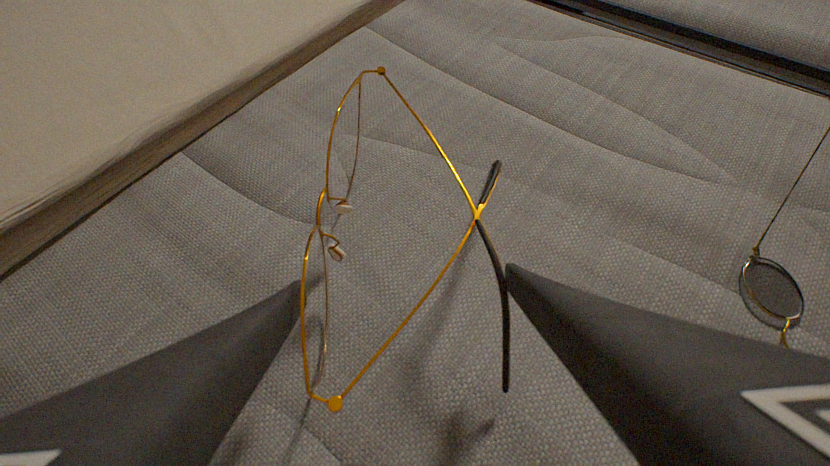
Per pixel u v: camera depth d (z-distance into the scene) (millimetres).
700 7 274
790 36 255
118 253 185
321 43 263
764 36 259
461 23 275
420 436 140
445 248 179
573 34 266
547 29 270
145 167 208
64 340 165
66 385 155
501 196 194
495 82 239
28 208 179
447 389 148
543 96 231
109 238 190
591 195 193
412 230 184
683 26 272
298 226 187
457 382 149
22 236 186
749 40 261
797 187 190
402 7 289
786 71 255
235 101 233
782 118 216
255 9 248
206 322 165
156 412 60
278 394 150
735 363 58
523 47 259
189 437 63
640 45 258
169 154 213
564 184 197
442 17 279
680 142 209
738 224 180
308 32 251
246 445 141
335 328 162
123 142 199
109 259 184
